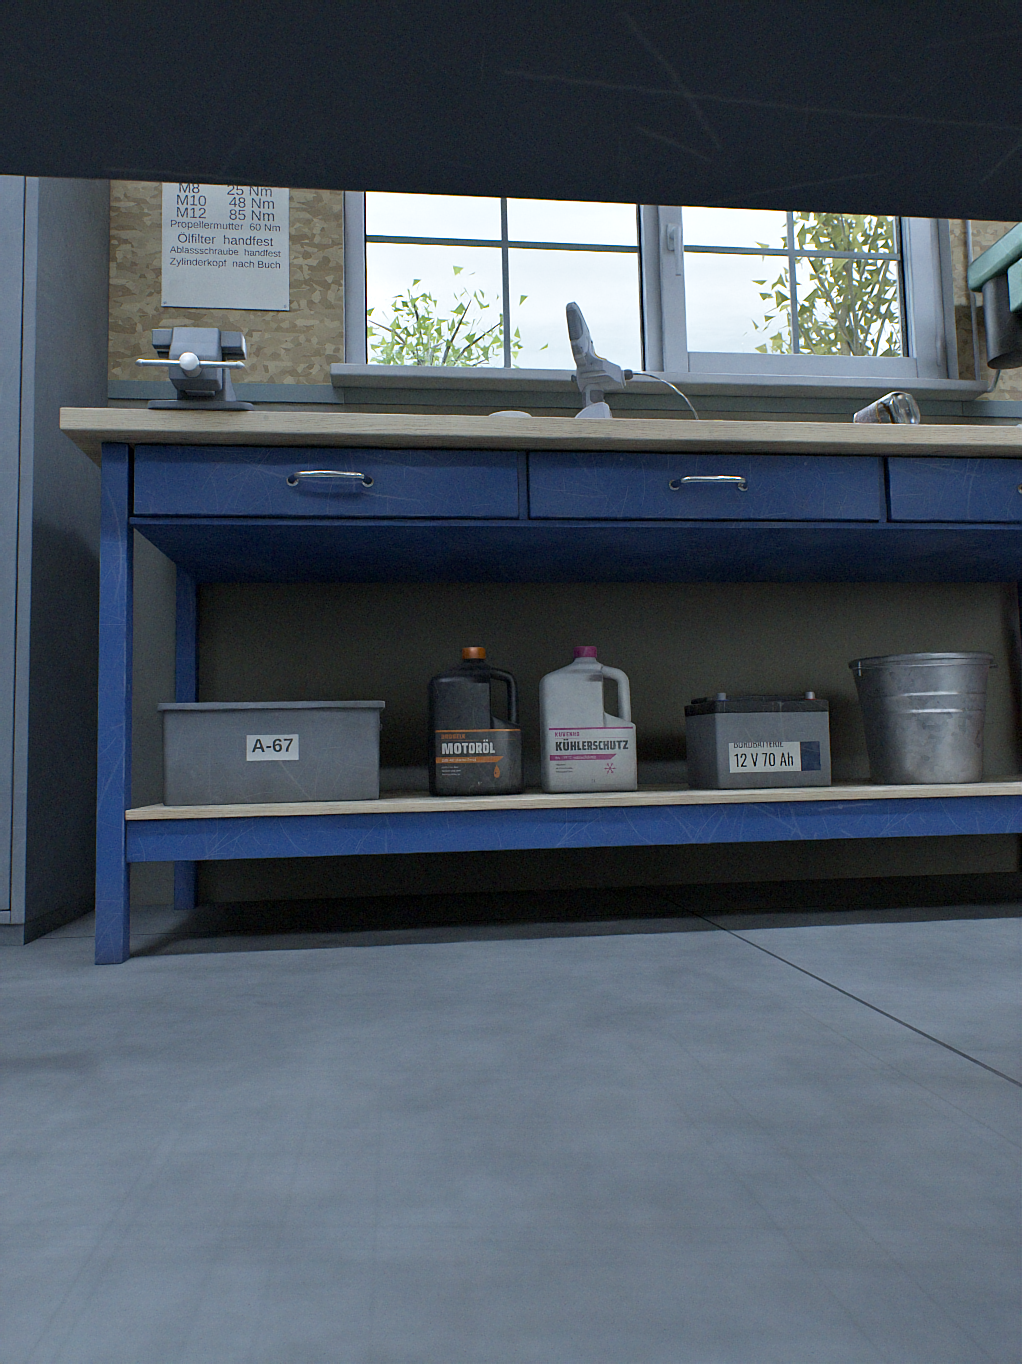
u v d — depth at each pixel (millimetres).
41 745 1781
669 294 2437
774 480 1716
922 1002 1193
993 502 1761
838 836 1686
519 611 2299
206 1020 1181
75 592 1983
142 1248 631
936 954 1464
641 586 2340
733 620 2359
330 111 169
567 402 2350
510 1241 630
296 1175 737
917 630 2413
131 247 2265
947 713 1861
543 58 158
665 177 191
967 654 1853
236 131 174
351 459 1630
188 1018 1192
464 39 153
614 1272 590
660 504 1687
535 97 167
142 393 2232
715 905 1969
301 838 1580
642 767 2302
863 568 2134
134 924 1891
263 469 1612
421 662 2262
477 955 1529
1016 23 152
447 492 1645
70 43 152
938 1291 562
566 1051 1028
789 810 1680
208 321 2272
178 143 177
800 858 2328
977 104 171
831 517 1722
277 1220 666
